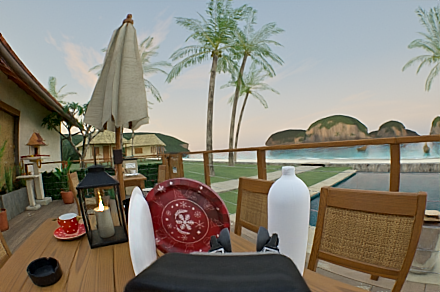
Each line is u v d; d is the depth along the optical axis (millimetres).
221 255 54
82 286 238
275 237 196
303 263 281
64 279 237
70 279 245
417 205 292
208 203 409
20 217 1746
